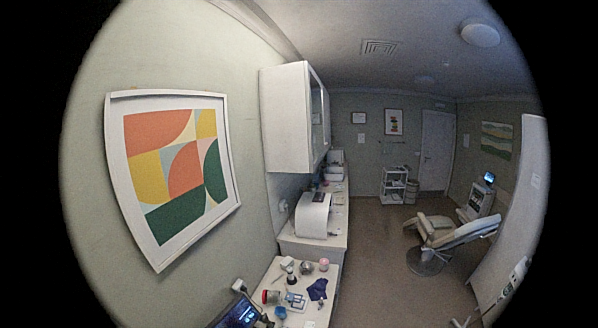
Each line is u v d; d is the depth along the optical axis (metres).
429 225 1.187
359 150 3.295
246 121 0.802
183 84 0.385
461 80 1.181
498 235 0.498
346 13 0.654
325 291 0.801
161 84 0.297
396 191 3.294
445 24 0.389
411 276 1.296
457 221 1.926
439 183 2.907
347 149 3.361
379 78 2.149
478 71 0.690
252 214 0.873
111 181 0.164
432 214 2.409
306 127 0.884
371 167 3.320
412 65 1.337
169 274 0.296
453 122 2.425
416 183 2.970
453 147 2.570
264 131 0.958
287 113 0.889
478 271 0.605
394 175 3.216
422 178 3.025
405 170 2.855
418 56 1.057
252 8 0.538
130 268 0.156
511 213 0.377
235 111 0.703
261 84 0.877
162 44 0.236
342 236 1.143
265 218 1.026
